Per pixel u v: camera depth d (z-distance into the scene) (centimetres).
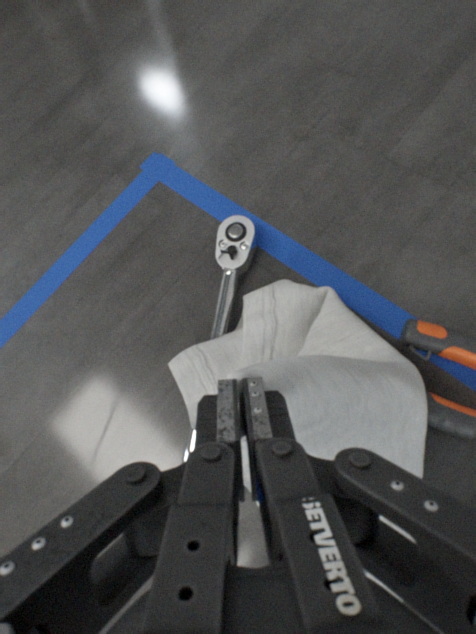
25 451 33.3
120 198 40.3
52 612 7.8
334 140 38.1
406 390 22.9
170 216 38.6
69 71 48.3
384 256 33.4
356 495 9.4
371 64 40.4
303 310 30.3
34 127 46.1
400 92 38.6
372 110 38.5
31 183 43.2
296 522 7.8
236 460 11.1
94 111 45.2
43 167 43.7
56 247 39.8
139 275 37.0
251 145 39.7
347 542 7.4
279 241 35.6
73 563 8.0
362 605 6.3
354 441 24.3
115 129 43.7
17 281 39.2
